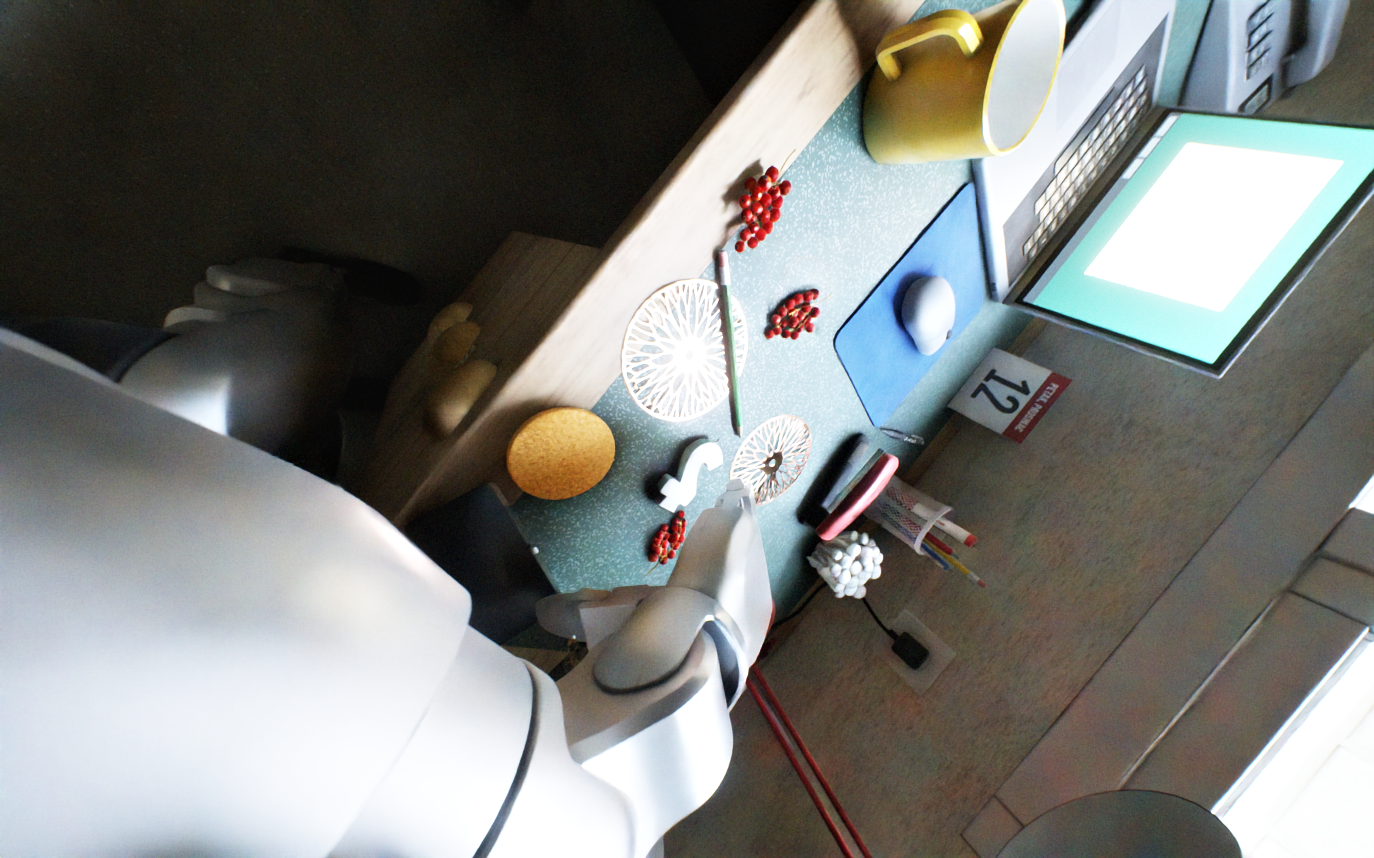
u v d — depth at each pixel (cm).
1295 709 38.8
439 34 65.7
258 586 5.9
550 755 9.4
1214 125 47.9
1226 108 54.2
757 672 51.4
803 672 65.5
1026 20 24.9
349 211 69.3
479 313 55.7
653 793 11.9
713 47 48.5
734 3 47.6
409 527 24.4
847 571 54.0
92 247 57.3
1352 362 46.6
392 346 80.9
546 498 28.4
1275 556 43.3
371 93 64.7
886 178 34.5
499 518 26.1
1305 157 43.5
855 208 34.2
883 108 28.8
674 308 29.3
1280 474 45.8
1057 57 25.5
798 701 63.9
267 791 5.4
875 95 29.0
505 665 9.9
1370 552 40.3
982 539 59.7
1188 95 55.9
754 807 60.6
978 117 24.5
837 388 44.3
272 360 26.0
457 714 8.0
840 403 45.9
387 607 7.4
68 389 5.4
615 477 33.3
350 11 60.0
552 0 71.0
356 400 77.5
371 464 50.1
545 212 84.6
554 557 33.7
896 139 29.4
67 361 5.8
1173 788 40.7
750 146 27.0
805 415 43.4
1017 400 57.8
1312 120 44.1
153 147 56.3
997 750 48.6
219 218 62.1
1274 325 52.0
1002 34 22.3
